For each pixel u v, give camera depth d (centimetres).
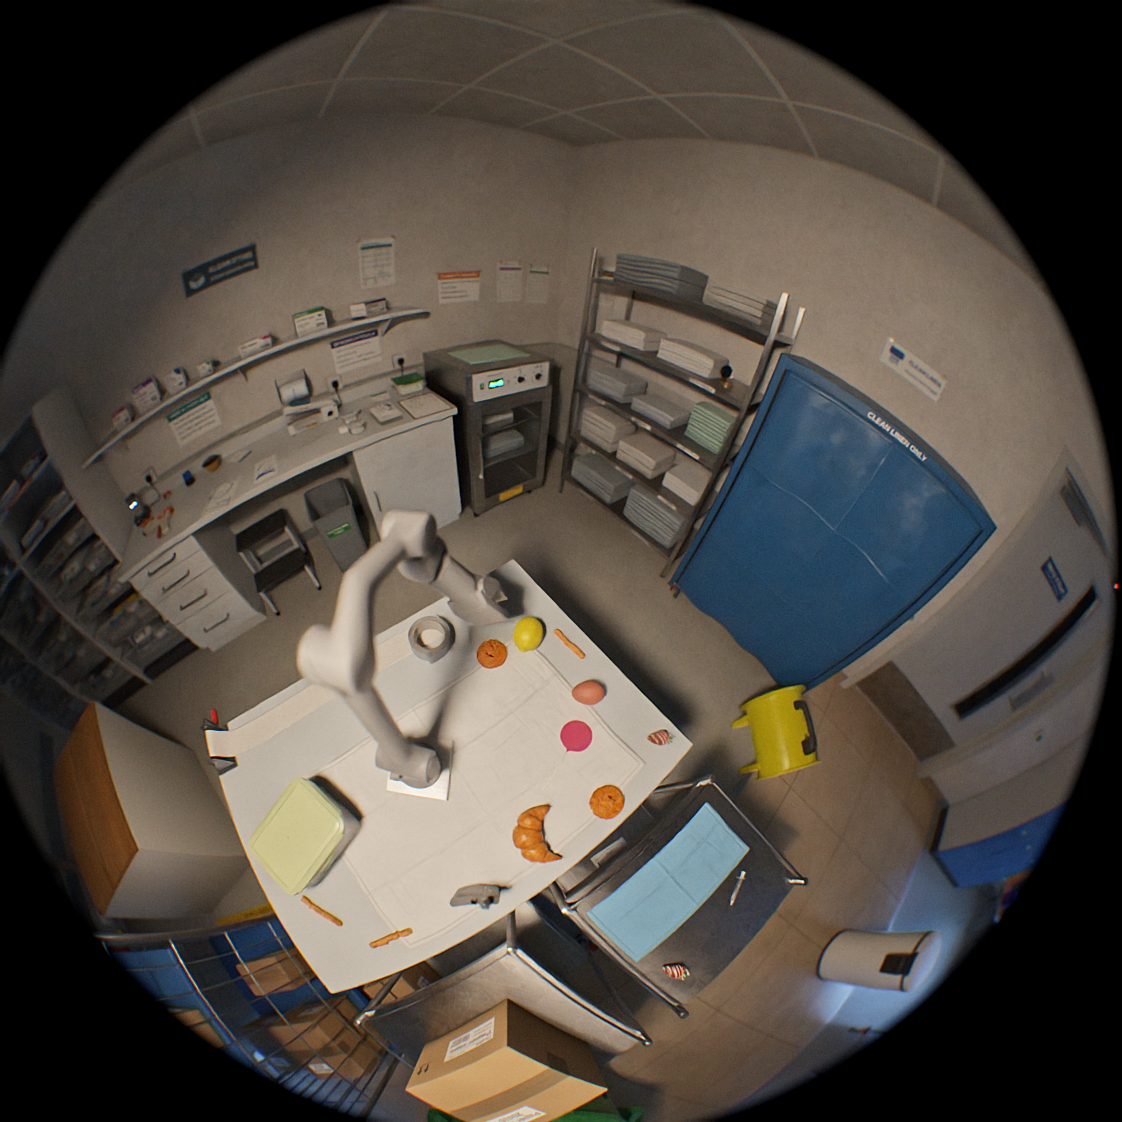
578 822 58.5
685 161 84.1
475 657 82.5
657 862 51.8
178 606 111.0
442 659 81.2
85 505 53.1
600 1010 26.9
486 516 242.0
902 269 46.5
